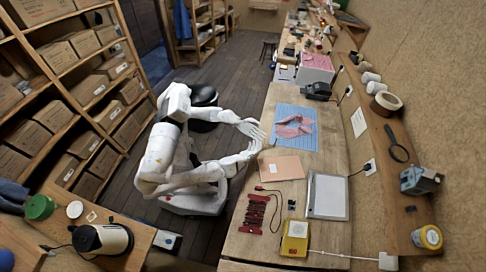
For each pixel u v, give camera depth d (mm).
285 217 785
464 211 269
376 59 850
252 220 751
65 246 551
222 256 1303
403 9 580
